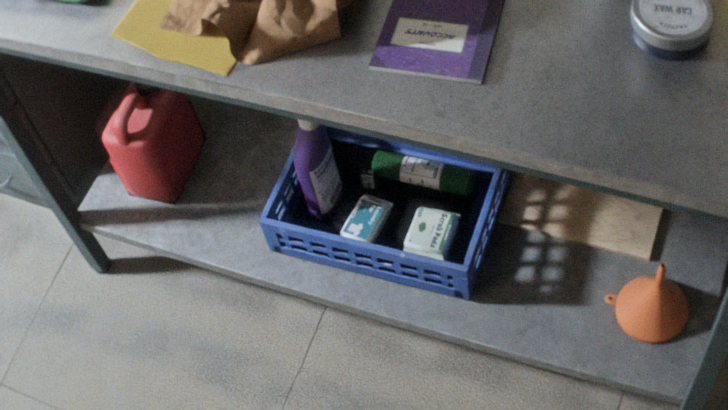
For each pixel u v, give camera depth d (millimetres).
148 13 1419
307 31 1296
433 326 1801
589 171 1171
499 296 1817
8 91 1860
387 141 2012
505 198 1935
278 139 2090
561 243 1862
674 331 1708
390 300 1842
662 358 1701
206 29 1382
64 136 2072
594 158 1175
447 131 1226
